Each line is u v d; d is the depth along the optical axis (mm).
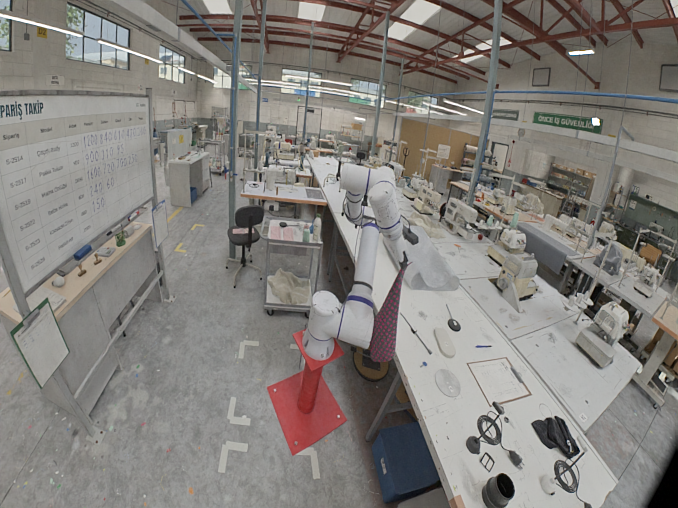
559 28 3695
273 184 3009
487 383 717
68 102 817
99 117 1055
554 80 4860
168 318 1846
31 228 648
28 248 629
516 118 6693
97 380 1028
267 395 1392
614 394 385
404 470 820
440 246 1920
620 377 426
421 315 1156
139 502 665
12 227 552
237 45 2176
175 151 4117
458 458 492
